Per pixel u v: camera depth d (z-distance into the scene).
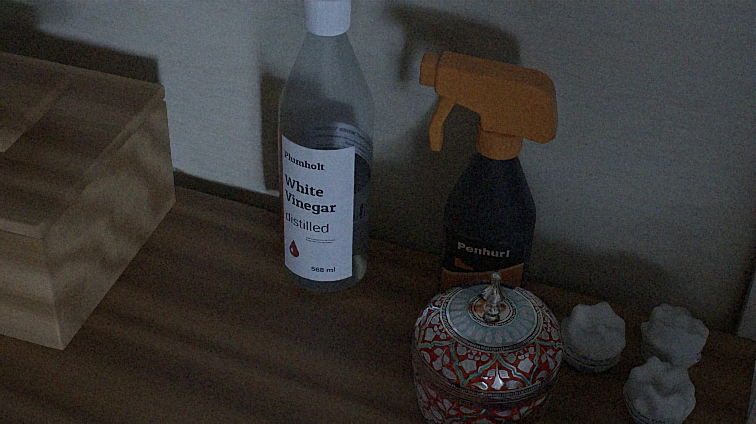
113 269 0.880
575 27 0.791
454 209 0.800
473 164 0.783
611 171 0.850
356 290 0.891
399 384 0.814
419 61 0.854
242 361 0.827
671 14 0.760
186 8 0.903
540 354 0.717
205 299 0.877
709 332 0.868
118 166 0.850
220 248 0.925
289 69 0.902
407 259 0.922
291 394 0.803
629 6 0.767
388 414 0.792
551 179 0.873
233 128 0.959
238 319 0.861
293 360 0.829
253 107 0.938
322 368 0.824
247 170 0.982
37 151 0.822
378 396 0.805
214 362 0.825
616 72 0.800
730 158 0.807
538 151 0.863
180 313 0.864
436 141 0.778
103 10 0.935
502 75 0.736
